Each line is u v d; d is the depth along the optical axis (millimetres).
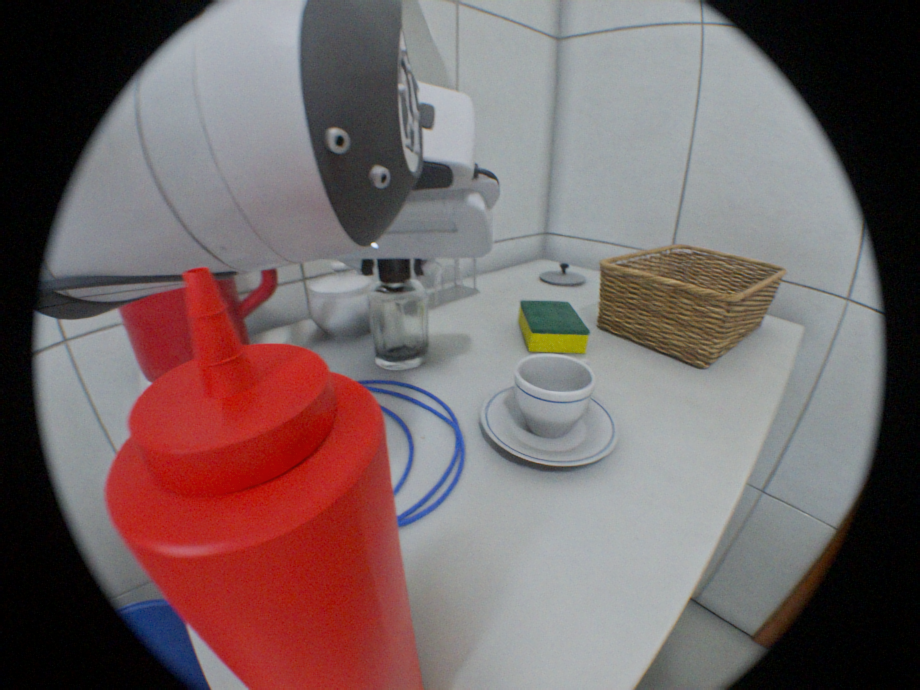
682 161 613
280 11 78
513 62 641
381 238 303
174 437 53
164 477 54
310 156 91
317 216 105
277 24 78
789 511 633
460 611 185
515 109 685
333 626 67
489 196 271
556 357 317
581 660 161
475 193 265
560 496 254
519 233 816
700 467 274
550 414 276
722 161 565
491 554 216
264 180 93
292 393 64
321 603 63
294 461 61
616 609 183
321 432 66
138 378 423
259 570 53
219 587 52
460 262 727
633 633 171
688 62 544
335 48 85
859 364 489
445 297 619
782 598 669
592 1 614
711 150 572
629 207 713
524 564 209
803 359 560
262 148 88
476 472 275
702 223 622
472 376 398
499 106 657
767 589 697
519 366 303
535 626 178
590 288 676
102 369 391
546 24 658
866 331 469
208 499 55
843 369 513
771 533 670
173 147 84
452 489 258
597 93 680
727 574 768
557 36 688
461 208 265
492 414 318
